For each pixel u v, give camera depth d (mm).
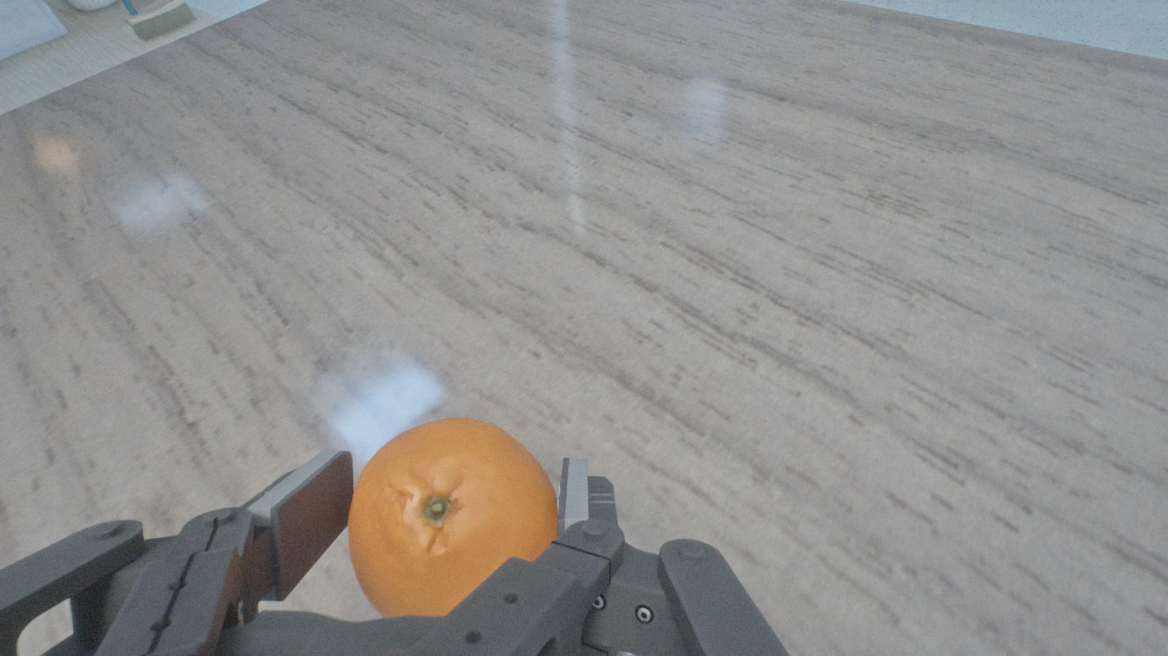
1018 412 233
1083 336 253
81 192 427
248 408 278
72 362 312
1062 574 194
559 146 397
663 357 271
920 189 328
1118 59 392
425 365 283
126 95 532
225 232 374
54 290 354
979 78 395
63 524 248
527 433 252
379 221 364
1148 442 220
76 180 440
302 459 256
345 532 231
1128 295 265
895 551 204
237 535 102
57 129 501
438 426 146
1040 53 407
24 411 292
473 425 147
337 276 334
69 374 306
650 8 530
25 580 87
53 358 315
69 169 452
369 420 266
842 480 223
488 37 528
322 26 590
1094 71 385
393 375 281
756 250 310
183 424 276
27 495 259
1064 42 413
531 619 74
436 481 128
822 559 205
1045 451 222
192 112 494
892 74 411
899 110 381
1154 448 218
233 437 268
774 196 338
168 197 410
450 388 272
